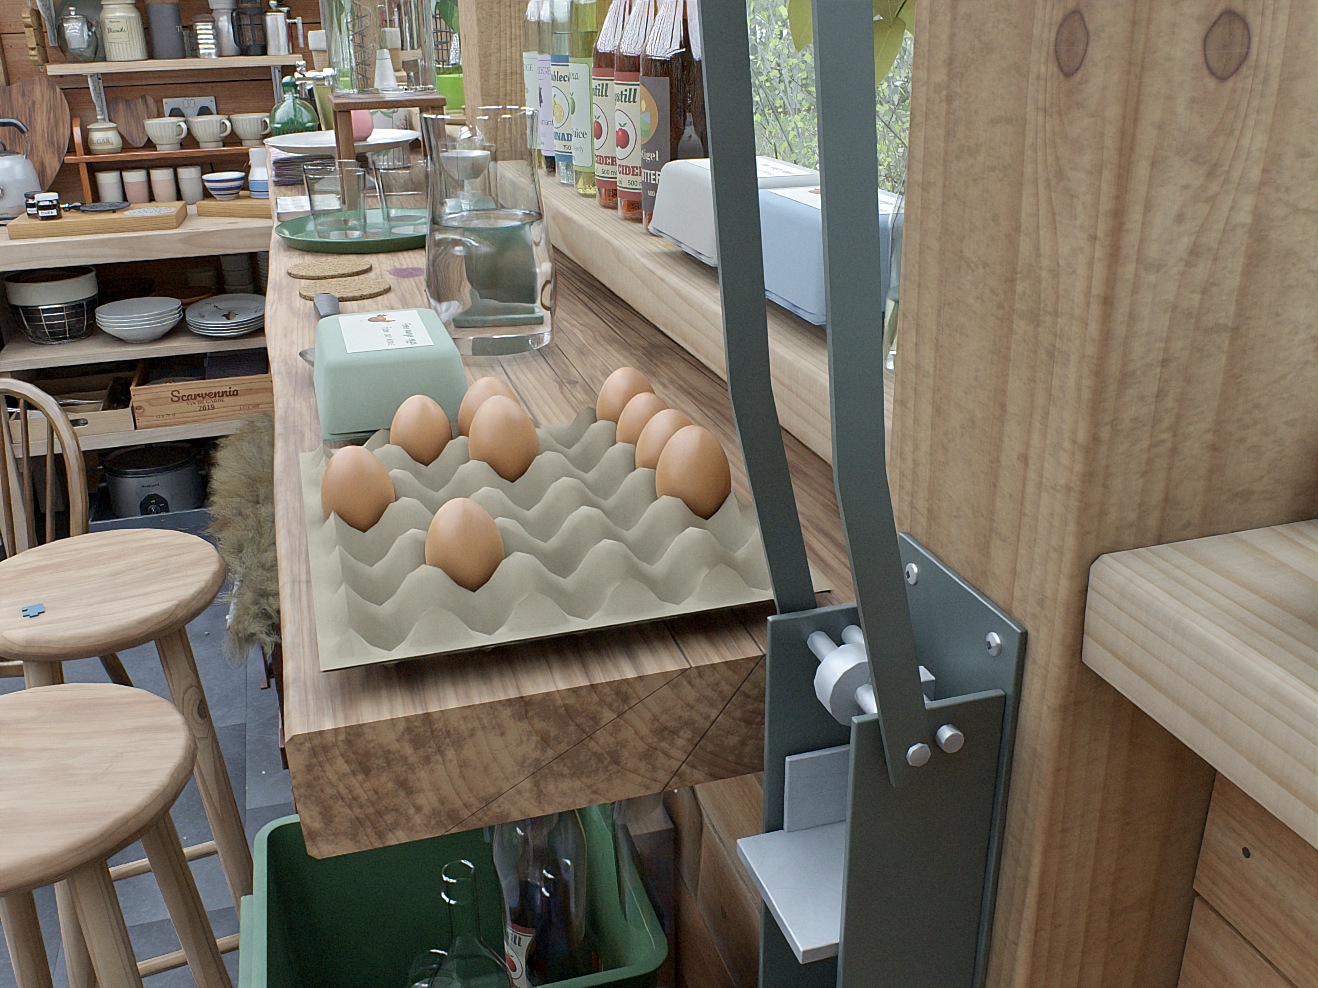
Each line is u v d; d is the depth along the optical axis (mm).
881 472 416
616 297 1297
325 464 751
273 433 2538
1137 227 390
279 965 1042
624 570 617
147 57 3398
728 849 1177
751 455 518
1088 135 395
